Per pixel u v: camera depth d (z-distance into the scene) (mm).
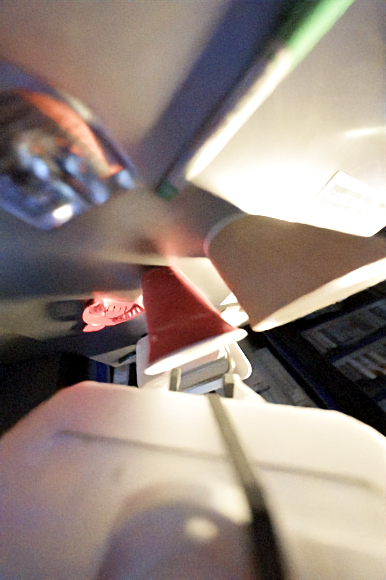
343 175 138
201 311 107
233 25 57
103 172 79
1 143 61
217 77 66
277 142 97
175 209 111
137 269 151
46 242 100
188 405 94
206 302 123
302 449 71
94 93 59
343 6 57
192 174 86
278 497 55
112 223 104
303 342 1312
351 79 83
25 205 77
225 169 100
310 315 1762
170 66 60
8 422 1555
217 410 88
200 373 258
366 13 66
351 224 225
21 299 132
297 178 125
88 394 98
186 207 113
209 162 93
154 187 94
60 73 54
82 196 77
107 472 60
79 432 73
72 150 69
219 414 84
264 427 82
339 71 78
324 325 1482
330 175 134
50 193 79
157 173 89
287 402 1115
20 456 62
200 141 76
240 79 69
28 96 55
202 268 189
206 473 61
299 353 1273
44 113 59
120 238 116
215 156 92
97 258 124
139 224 111
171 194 91
